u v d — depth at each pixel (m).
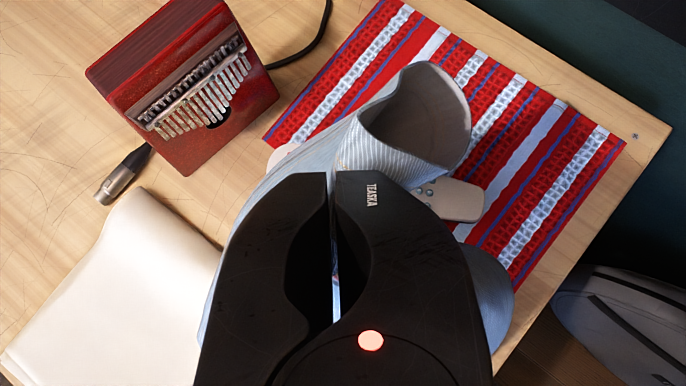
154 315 0.563
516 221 0.553
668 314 0.777
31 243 0.601
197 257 0.555
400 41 0.613
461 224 0.557
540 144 0.570
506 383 1.264
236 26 0.459
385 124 0.324
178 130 0.496
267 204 0.174
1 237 0.606
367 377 0.119
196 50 0.452
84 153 0.622
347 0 0.637
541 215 0.552
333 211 0.205
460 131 0.289
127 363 0.553
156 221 0.567
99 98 0.637
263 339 0.127
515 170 0.566
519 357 1.275
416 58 0.607
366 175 0.192
